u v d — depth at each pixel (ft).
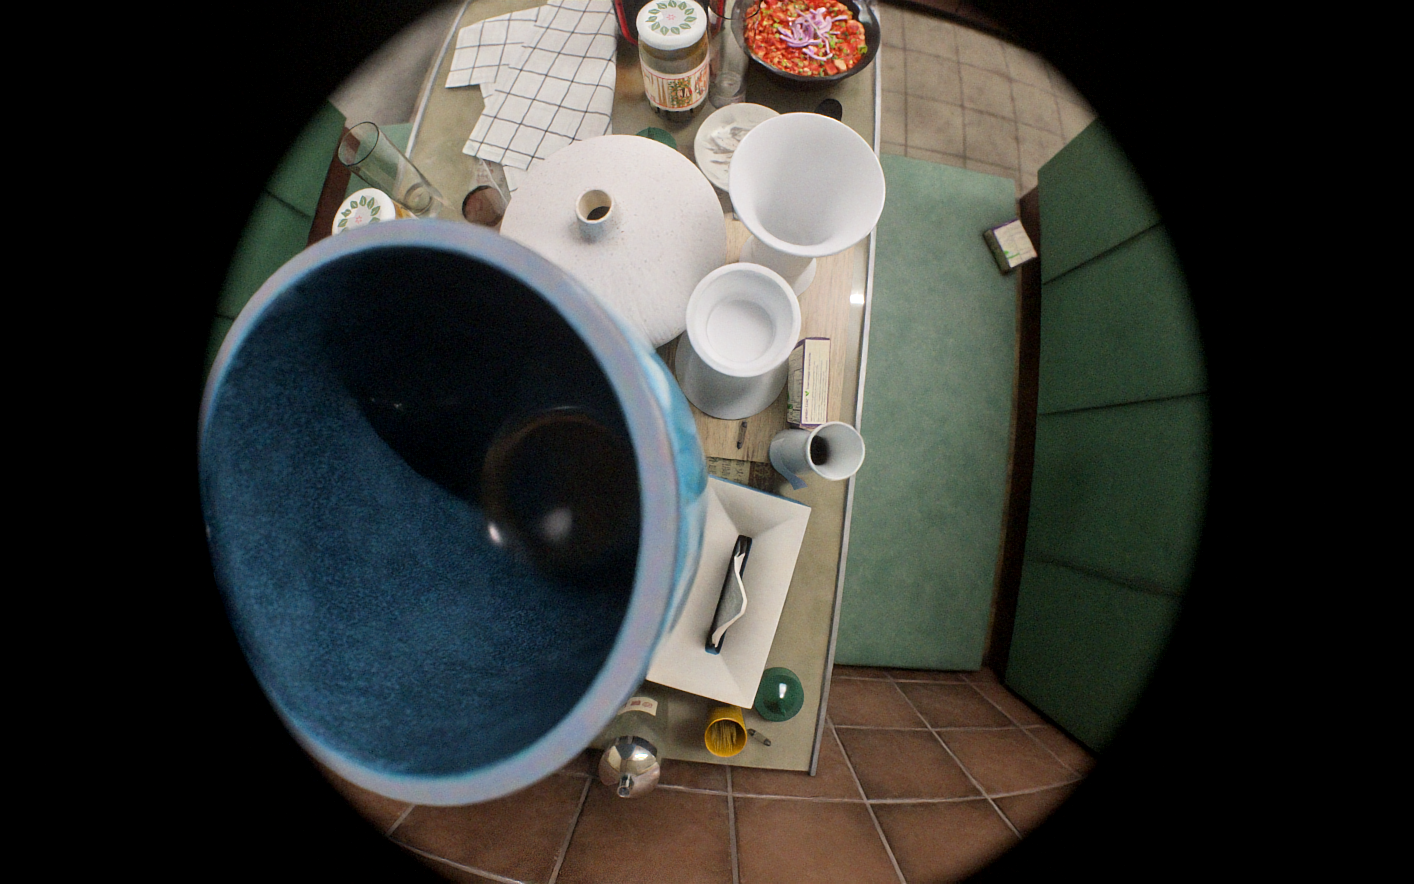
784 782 1.547
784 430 1.561
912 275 2.646
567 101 1.672
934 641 2.568
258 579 0.708
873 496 2.600
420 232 0.605
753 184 1.211
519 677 1.035
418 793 0.557
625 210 1.313
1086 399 2.058
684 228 1.358
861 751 1.771
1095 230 2.008
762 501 1.411
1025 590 2.357
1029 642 2.247
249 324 0.600
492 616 1.306
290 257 2.396
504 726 0.763
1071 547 2.053
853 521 2.596
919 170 2.671
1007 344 2.629
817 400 1.384
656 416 0.589
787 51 1.569
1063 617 2.029
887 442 2.611
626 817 1.296
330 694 0.694
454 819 1.144
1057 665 2.003
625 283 1.340
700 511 0.740
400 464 1.253
